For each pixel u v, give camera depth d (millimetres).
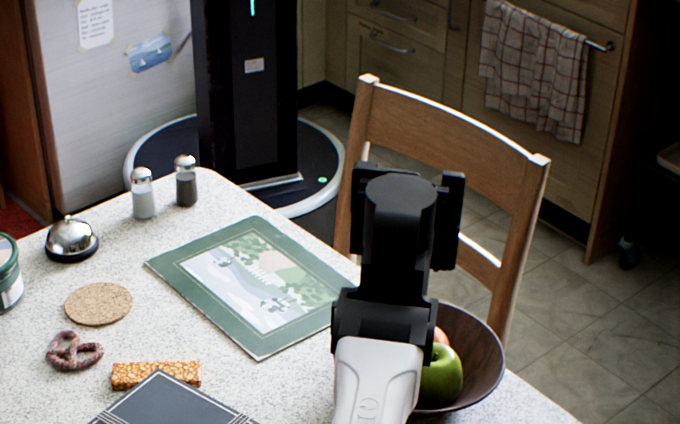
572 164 2600
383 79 3058
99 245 1626
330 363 1400
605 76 2352
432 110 1680
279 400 1355
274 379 1384
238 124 2439
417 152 1742
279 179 2585
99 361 1430
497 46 2531
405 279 811
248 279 1534
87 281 1561
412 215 780
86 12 2580
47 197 2940
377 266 810
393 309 801
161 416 1227
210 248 1595
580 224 2750
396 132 1753
